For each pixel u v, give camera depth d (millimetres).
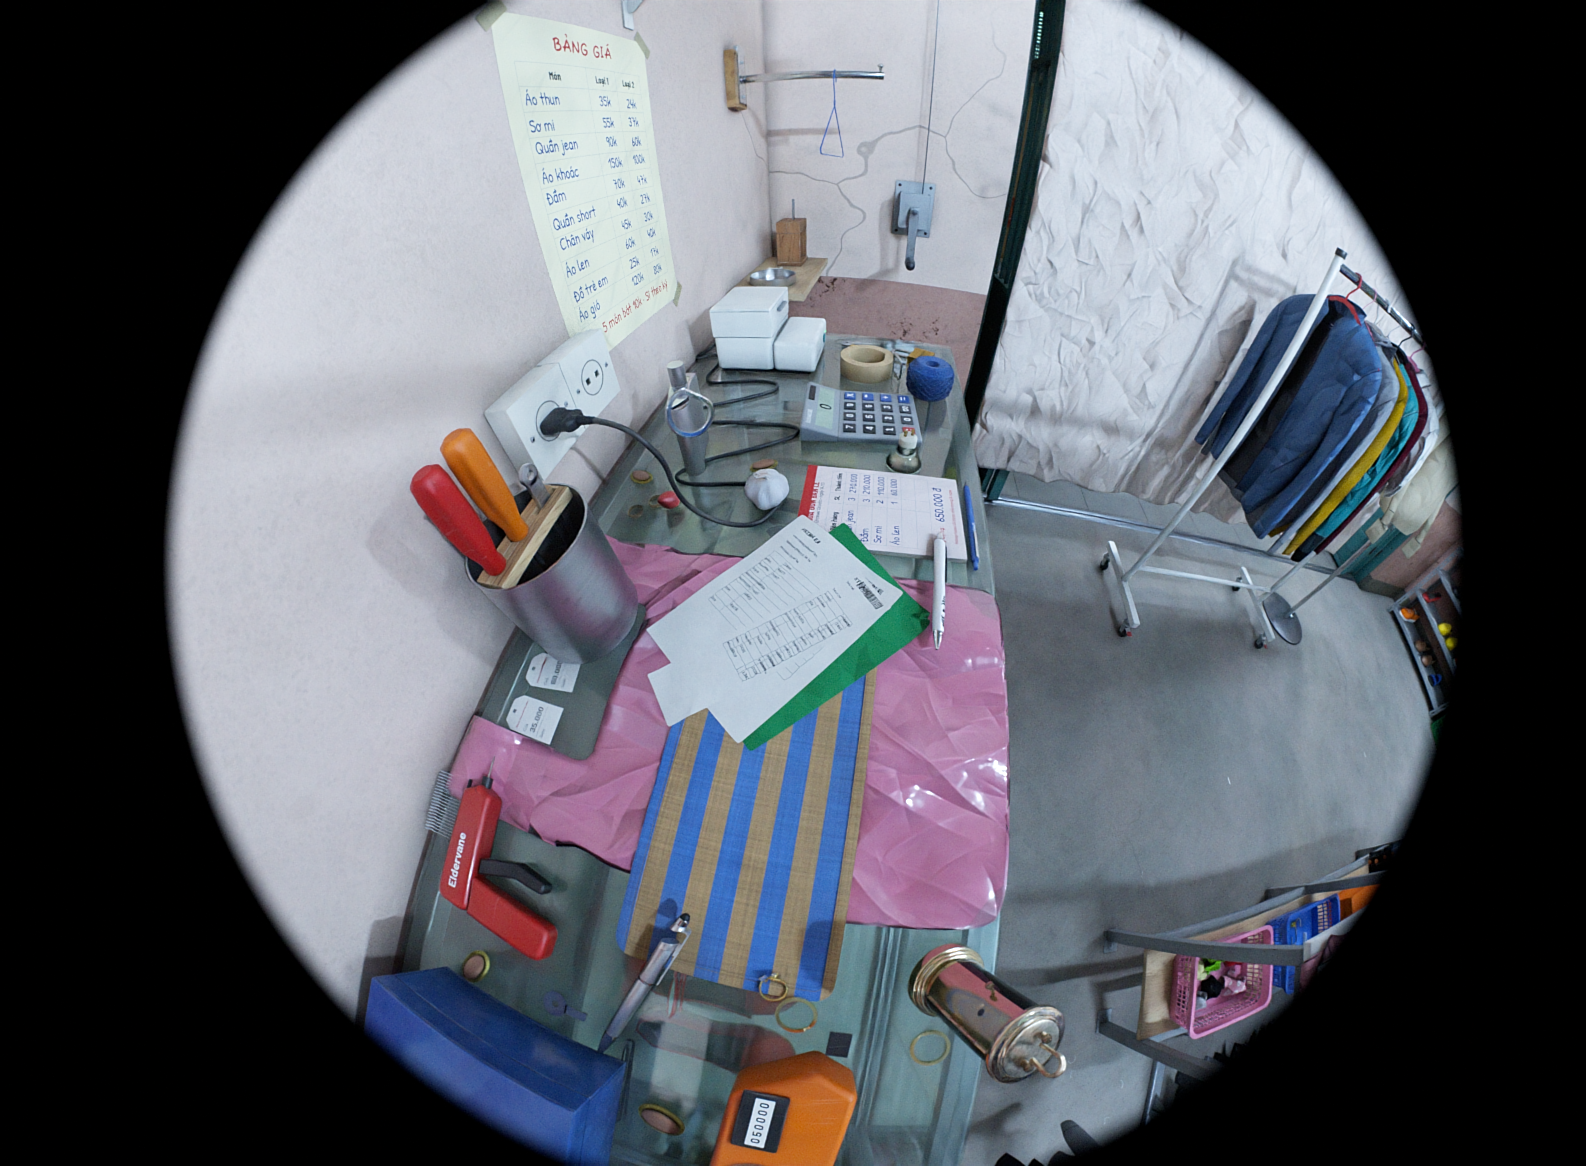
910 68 583
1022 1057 110
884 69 595
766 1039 374
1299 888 568
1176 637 1384
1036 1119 435
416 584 253
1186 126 443
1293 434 661
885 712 336
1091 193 703
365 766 192
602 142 312
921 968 198
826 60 592
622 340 492
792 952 220
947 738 321
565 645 327
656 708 336
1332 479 582
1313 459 604
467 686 313
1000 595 1529
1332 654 1236
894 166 811
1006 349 1138
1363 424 465
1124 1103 393
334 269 122
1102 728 1187
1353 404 453
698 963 211
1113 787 1060
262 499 117
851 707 337
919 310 1149
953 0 407
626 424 550
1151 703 1223
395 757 222
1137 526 1766
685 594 408
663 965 200
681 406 439
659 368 609
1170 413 1151
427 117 123
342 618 184
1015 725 1219
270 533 125
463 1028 115
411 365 211
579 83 233
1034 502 1844
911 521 460
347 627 188
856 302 1165
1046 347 1105
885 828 279
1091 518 1789
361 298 151
